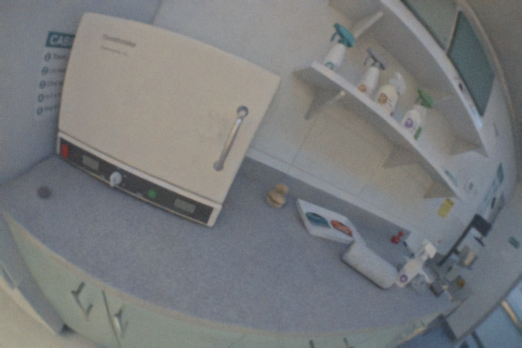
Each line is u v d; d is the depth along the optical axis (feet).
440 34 1.697
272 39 1.942
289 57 2.040
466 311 4.071
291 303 1.122
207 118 1.069
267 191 2.516
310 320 1.039
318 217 2.398
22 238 0.671
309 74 1.761
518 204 3.363
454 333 3.982
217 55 0.929
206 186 1.245
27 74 0.560
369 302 1.377
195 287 0.949
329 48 1.998
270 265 1.376
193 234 1.302
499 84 1.999
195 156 1.157
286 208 2.338
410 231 3.371
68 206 0.870
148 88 0.966
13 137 0.614
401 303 1.491
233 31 1.878
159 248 1.053
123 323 0.980
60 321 1.306
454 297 2.631
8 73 0.399
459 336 3.640
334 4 1.673
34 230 0.589
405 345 3.725
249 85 1.009
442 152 2.676
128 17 1.281
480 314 3.285
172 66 0.930
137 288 0.765
